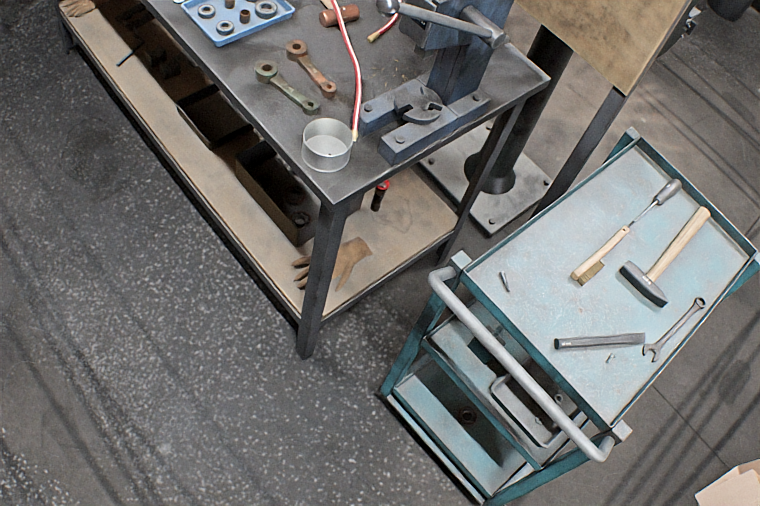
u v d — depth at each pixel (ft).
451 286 4.022
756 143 9.469
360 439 6.011
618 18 4.170
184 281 6.493
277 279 5.833
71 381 5.730
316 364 6.315
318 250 4.678
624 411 3.560
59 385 5.683
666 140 8.986
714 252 4.441
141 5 7.286
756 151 9.363
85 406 5.641
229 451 5.718
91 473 5.342
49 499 5.129
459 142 8.003
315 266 4.870
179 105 6.554
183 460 5.589
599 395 3.688
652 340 3.952
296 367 6.261
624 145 4.825
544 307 3.929
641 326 3.991
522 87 4.768
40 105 7.274
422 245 6.307
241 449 5.749
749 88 10.235
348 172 4.052
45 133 7.082
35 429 5.419
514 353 4.843
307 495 5.648
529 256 4.102
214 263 6.662
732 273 4.375
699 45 10.543
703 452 6.550
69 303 6.117
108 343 5.999
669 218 4.516
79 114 7.309
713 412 6.831
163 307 6.305
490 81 4.732
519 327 3.825
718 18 11.247
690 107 9.528
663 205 4.570
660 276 4.227
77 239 6.488
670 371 7.008
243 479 5.612
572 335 3.864
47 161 6.895
